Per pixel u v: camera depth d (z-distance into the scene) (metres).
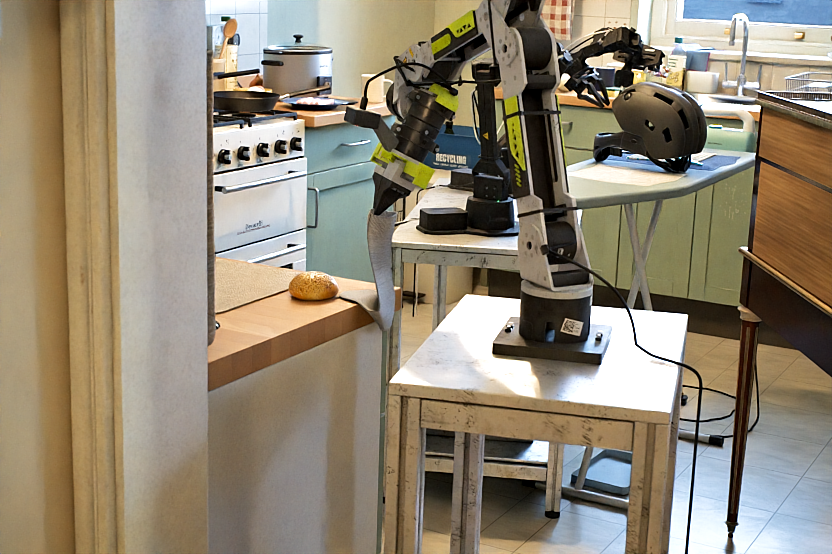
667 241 5.202
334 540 2.003
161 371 1.420
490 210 3.476
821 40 5.532
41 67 1.273
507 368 1.649
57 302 1.338
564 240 1.721
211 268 1.684
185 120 1.396
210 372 1.666
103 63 1.290
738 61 5.516
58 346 1.348
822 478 3.799
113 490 1.394
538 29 1.745
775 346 5.126
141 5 1.311
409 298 5.636
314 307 1.939
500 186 3.490
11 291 1.280
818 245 2.763
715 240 5.106
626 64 3.715
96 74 1.285
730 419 4.274
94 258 1.330
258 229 4.134
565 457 3.895
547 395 1.551
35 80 1.269
